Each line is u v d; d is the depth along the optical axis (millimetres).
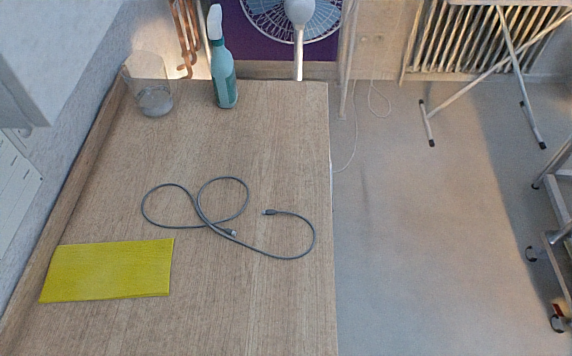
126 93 1156
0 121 393
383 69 2535
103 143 1034
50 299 775
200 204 916
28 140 773
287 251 841
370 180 2076
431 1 2096
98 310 765
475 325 1619
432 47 2338
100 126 1020
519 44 2222
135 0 1276
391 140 2251
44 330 742
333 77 2581
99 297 777
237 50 1980
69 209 891
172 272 813
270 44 1946
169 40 1611
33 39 368
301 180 958
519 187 2047
